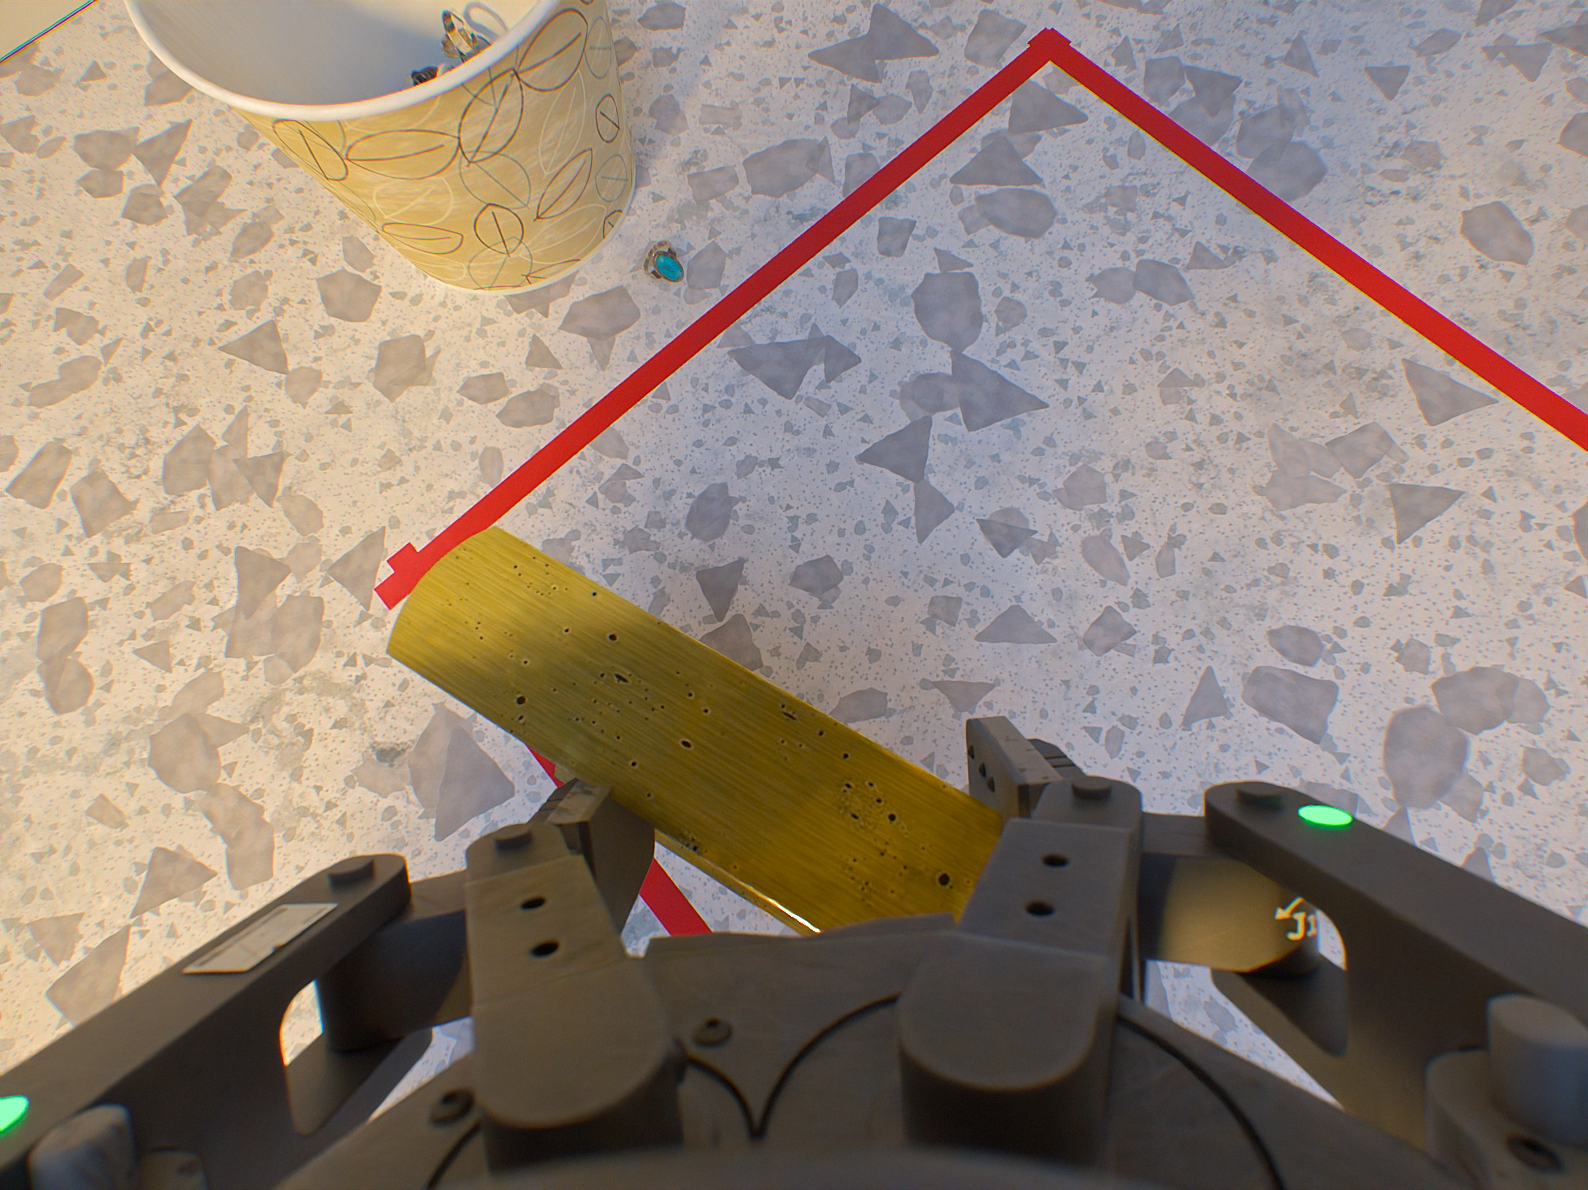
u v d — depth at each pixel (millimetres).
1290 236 390
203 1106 69
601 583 372
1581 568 342
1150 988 315
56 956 349
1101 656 347
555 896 75
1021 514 366
